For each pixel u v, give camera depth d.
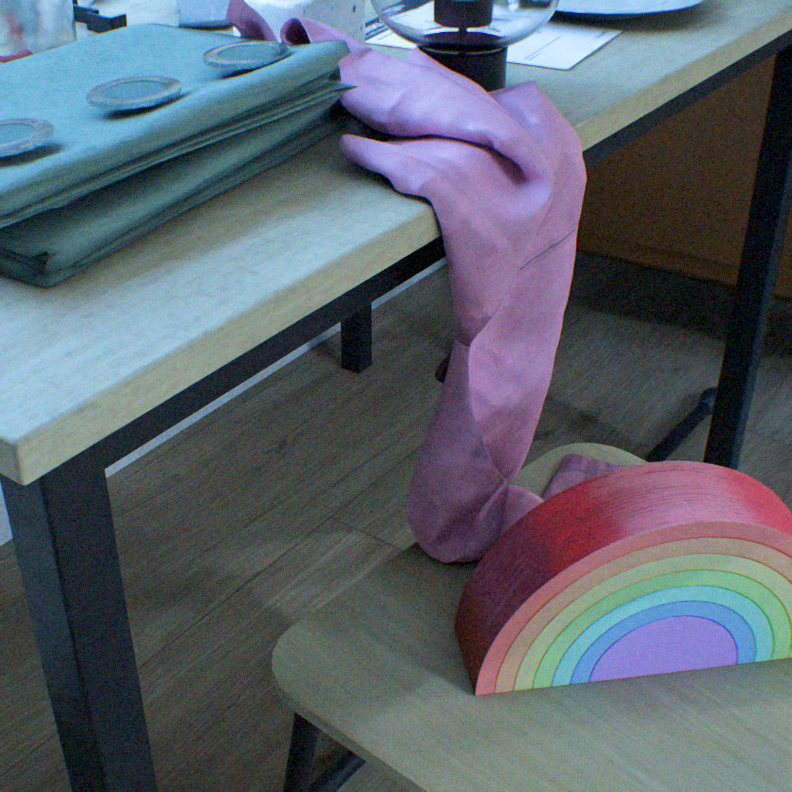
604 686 0.758
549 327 0.829
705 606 0.734
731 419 1.547
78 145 0.629
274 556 1.584
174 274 0.611
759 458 1.737
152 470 1.763
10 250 0.601
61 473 0.553
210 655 1.428
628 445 1.777
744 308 1.461
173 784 1.261
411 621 0.818
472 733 0.729
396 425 1.845
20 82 0.762
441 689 0.762
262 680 1.390
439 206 0.678
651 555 0.704
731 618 0.743
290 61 0.713
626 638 0.742
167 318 0.570
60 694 0.647
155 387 0.540
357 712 0.748
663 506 0.708
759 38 1.026
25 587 0.611
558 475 0.951
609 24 1.022
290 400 1.917
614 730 0.726
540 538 0.734
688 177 1.802
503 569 0.747
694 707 0.739
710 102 1.723
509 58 0.928
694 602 0.731
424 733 0.731
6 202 0.582
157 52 0.805
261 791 1.250
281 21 0.839
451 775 0.702
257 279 0.603
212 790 1.253
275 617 1.482
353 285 0.640
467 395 0.789
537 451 1.772
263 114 0.702
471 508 0.852
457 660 0.784
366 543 1.601
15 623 1.486
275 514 1.662
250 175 0.717
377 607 0.831
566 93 0.853
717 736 0.718
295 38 0.819
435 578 0.855
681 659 0.759
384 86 0.776
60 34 0.972
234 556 1.586
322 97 0.732
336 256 0.623
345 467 1.753
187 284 0.601
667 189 1.832
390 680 0.771
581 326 2.099
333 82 0.751
